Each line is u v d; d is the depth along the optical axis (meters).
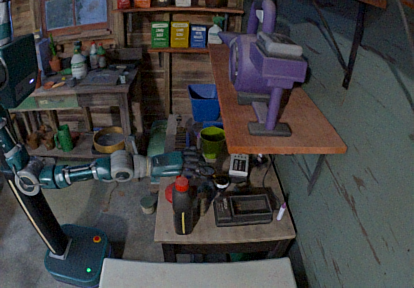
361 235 0.500
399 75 0.388
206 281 0.631
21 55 0.634
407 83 0.366
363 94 0.522
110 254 1.368
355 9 0.506
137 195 1.993
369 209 0.482
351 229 0.543
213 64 0.984
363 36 0.486
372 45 0.456
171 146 1.221
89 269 1.174
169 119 1.419
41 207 1.025
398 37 0.369
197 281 0.629
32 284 1.179
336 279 0.557
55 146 2.078
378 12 0.409
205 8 1.636
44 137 2.014
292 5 0.897
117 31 1.870
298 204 0.885
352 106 0.564
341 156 0.625
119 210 1.847
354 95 0.557
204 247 0.874
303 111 0.711
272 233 0.844
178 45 1.858
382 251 0.405
